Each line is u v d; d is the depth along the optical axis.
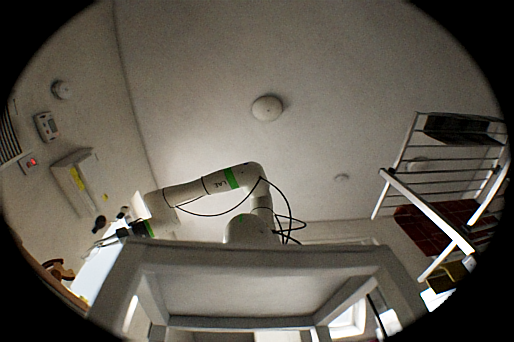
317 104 1.745
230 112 1.753
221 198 2.275
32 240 0.732
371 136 1.932
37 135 0.810
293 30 1.426
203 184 0.916
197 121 1.784
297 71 1.592
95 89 1.206
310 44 1.484
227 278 0.397
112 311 0.218
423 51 1.508
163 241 0.339
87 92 1.135
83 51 1.058
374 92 1.701
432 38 1.442
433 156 2.090
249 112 1.760
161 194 0.913
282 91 1.675
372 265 0.335
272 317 0.538
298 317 0.538
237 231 0.563
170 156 1.961
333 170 2.130
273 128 1.849
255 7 1.331
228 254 0.333
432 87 1.680
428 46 1.483
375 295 3.031
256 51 1.501
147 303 0.387
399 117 1.833
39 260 0.740
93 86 1.185
